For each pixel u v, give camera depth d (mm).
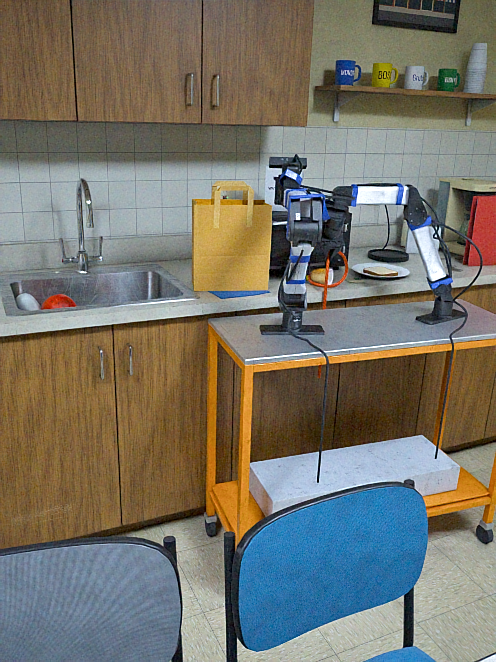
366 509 1193
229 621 1120
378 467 2216
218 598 2025
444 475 2228
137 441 2129
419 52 2781
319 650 1840
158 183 2475
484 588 2106
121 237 2484
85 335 1927
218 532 2343
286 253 2626
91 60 1935
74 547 1007
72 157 2307
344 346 1843
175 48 2028
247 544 1066
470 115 2994
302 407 2387
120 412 2065
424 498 2218
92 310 1917
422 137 2934
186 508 2311
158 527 2358
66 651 1045
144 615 1052
